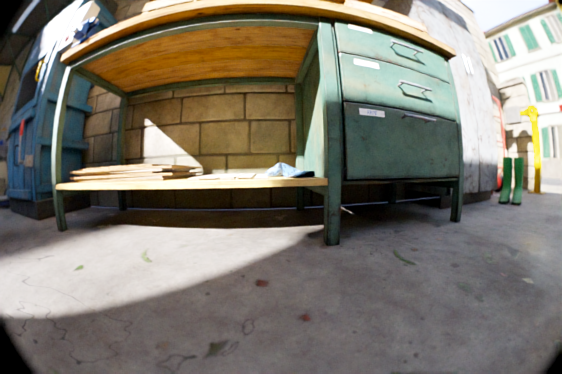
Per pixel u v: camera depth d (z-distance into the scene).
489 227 0.546
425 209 1.029
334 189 0.606
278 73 1.083
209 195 1.195
